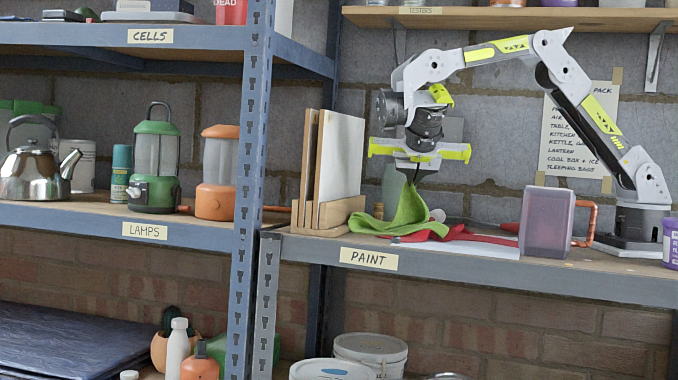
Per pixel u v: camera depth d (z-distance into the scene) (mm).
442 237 1194
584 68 1410
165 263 1729
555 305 1446
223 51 1448
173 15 1226
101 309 1793
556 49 1152
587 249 1231
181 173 1704
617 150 1196
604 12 1247
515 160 1459
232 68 1640
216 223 1223
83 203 1394
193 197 1697
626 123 1390
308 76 1583
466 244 1174
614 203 1403
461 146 1201
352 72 1560
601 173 1406
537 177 1445
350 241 1114
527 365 1469
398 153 1187
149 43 1204
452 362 1518
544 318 1454
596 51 1401
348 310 1586
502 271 1035
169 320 1493
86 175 1619
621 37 1386
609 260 1108
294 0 1596
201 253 1697
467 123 1486
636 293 979
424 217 1284
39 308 1773
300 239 1132
